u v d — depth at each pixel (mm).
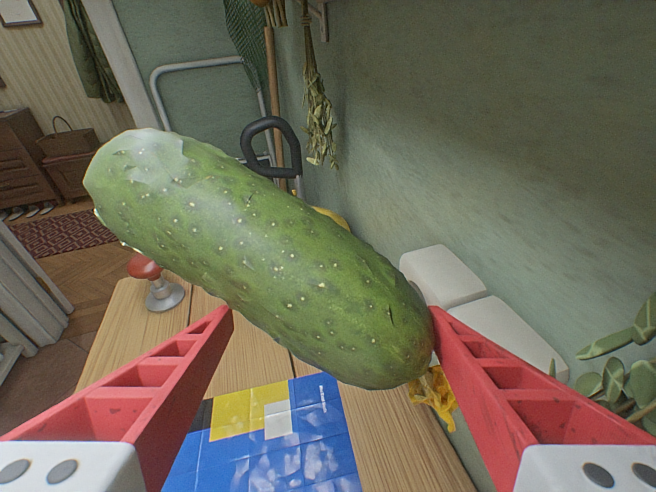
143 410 76
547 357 181
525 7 151
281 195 108
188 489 342
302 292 93
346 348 95
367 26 315
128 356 493
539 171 165
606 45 123
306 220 102
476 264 236
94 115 3012
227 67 1205
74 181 2929
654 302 92
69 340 1647
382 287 99
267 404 410
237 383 438
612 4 118
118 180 99
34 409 1347
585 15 128
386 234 401
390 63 288
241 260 95
